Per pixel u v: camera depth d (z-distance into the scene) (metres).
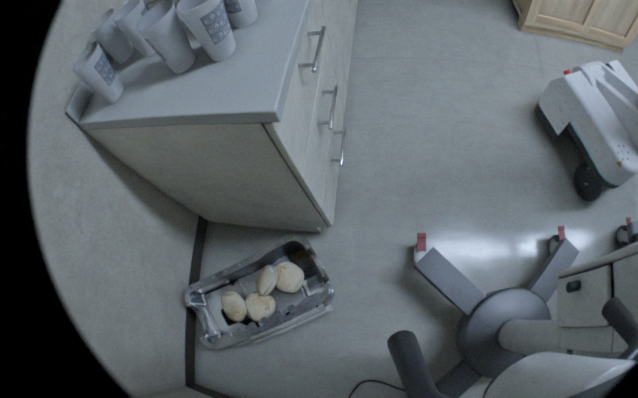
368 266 1.166
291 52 0.548
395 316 1.065
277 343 1.021
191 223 1.146
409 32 1.765
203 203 1.008
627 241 0.989
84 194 0.561
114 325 0.572
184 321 0.973
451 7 1.881
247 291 1.054
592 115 1.003
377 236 1.222
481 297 0.898
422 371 0.173
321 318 1.073
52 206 0.427
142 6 0.499
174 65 0.524
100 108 0.539
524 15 1.662
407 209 1.268
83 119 0.531
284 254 1.133
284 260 1.136
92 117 0.529
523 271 1.100
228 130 0.542
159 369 0.713
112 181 0.691
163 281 0.896
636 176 1.232
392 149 1.402
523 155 1.348
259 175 0.726
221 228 1.261
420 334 1.022
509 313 0.833
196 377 0.915
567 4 1.478
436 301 1.081
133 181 0.795
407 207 1.272
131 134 0.570
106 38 0.511
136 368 0.593
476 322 0.833
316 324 1.061
